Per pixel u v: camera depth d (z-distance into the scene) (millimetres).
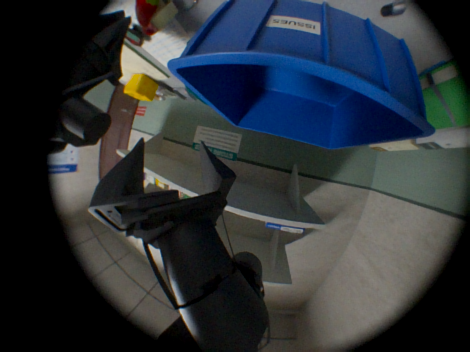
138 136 551
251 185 503
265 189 492
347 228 470
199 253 51
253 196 374
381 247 268
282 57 57
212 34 72
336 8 62
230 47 69
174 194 60
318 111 304
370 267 261
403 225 219
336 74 56
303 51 63
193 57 64
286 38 65
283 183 496
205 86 140
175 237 51
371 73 57
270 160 501
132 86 226
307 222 255
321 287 446
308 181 491
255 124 319
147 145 432
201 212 73
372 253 294
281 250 433
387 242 253
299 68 63
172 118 534
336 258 466
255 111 320
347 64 60
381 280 178
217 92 176
